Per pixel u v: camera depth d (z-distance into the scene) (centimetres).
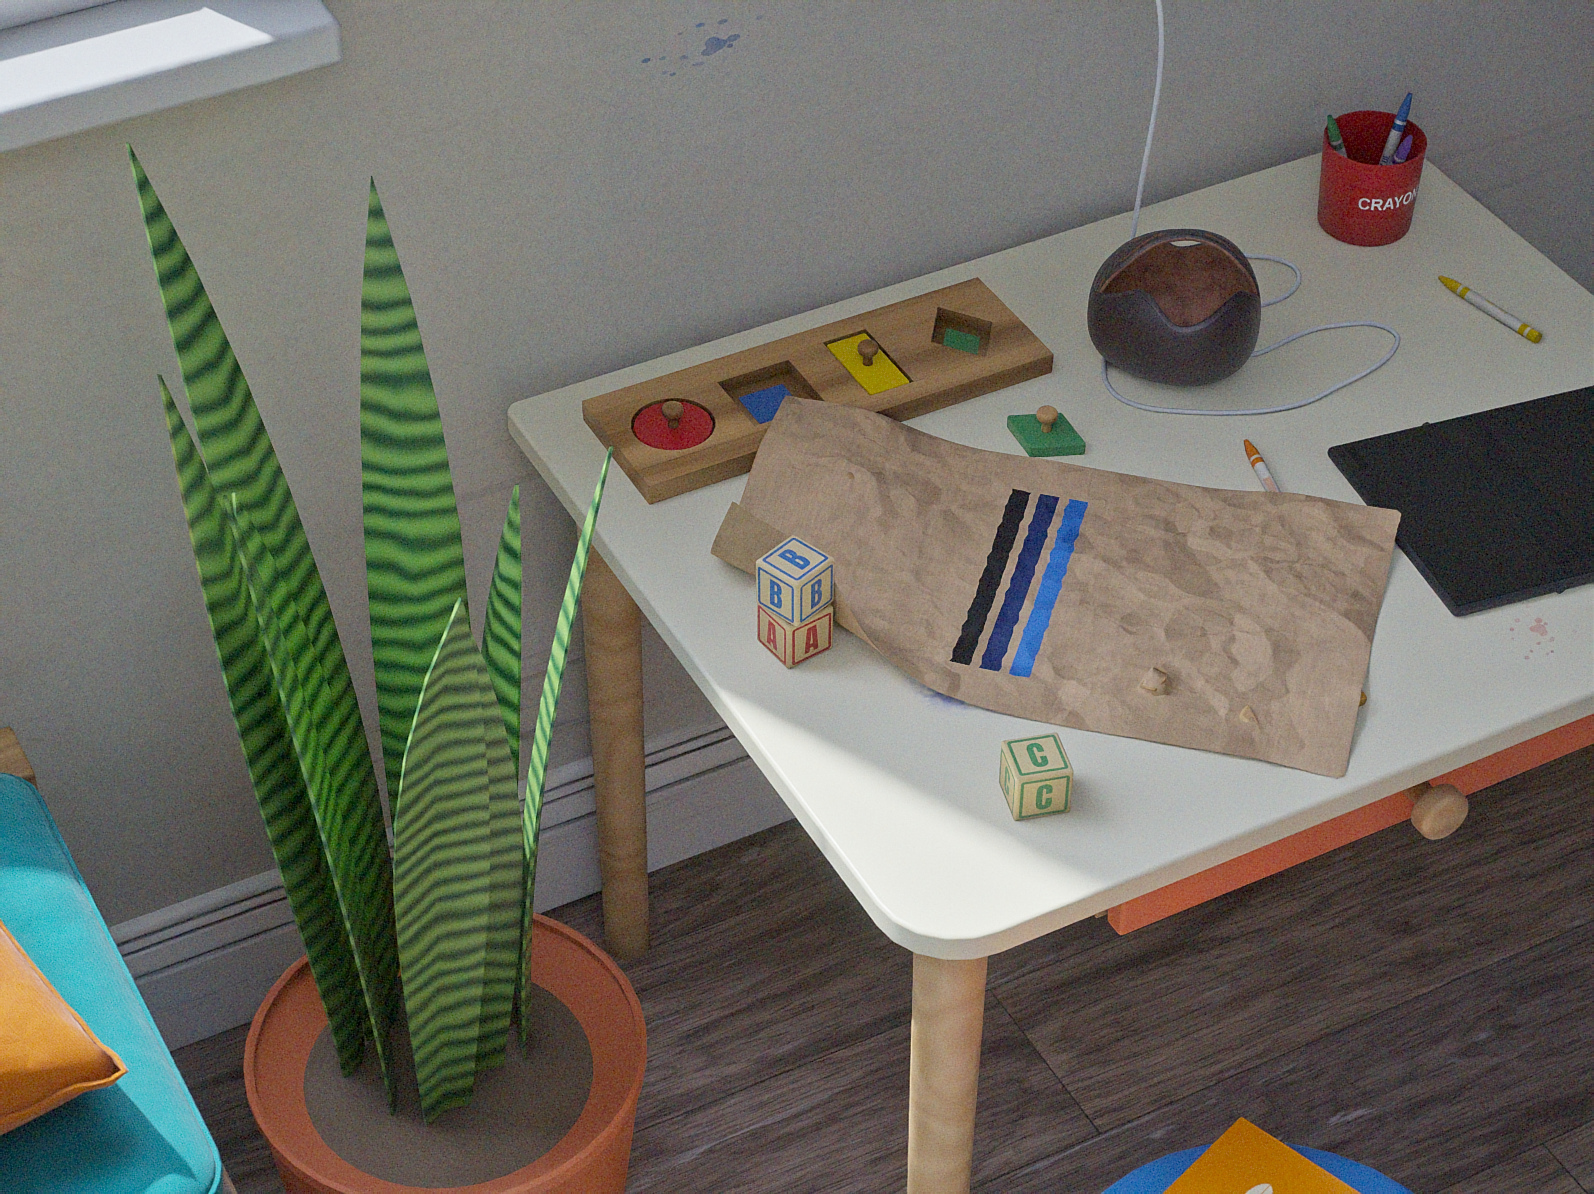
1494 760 193.7
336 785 192.8
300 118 190.9
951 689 187.7
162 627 209.5
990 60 214.6
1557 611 194.1
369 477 184.6
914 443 204.7
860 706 187.5
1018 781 178.2
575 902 244.0
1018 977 238.4
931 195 219.5
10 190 184.3
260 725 183.0
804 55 206.7
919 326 213.4
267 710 183.1
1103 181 226.7
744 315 217.8
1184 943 241.0
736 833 247.9
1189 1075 231.1
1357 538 198.0
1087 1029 234.5
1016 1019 235.2
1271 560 196.4
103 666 209.1
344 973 197.9
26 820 183.2
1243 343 207.3
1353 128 224.4
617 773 226.3
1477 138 243.2
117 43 180.8
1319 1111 228.6
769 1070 231.4
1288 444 206.4
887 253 220.8
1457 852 248.3
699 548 198.4
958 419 208.3
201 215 191.7
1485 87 240.2
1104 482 203.0
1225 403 209.7
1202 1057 232.4
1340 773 183.1
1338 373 212.2
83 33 181.6
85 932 176.9
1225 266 213.4
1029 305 217.9
